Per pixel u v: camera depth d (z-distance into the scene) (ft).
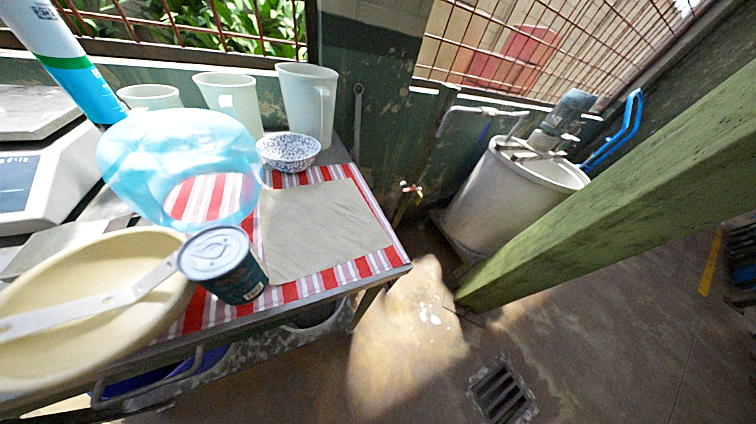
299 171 1.414
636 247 1.637
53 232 0.738
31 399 0.527
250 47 4.868
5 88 0.978
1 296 0.470
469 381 2.888
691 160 1.192
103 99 0.877
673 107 4.372
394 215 3.366
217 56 1.533
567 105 2.380
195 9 4.703
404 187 2.897
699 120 1.237
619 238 1.659
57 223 0.800
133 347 0.477
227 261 0.586
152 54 1.375
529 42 6.230
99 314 0.618
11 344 0.450
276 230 1.068
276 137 1.481
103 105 0.884
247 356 2.164
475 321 3.555
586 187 1.934
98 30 5.013
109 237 0.647
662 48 3.901
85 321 0.587
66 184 0.860
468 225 3.618
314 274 0.936
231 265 0.582
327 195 1.350
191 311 0.726
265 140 1.405
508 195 2.843
